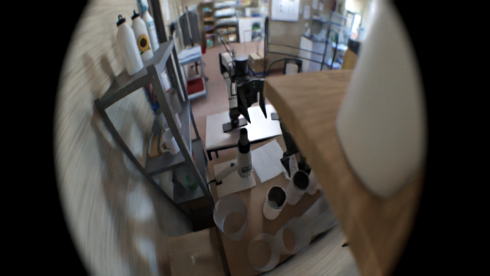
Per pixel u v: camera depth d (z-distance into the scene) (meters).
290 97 0.108
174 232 0.778
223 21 4.401
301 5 2.226
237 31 4.678
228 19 4.306
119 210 0.345
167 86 0.959
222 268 0.545
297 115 0.095
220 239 0.733
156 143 0.724
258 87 0.489
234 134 0.939
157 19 1.275
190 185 0.920
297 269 0.260
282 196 0.495
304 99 0.107
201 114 2.345
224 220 0.549
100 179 0.283
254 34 5.210
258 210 0.569
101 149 0.316
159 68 0.393
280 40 2.712
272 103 0.128
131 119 0.578
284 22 2.447
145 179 0.620
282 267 0.380
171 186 0.981
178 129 0.535
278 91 0.114
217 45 5.021
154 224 0.574
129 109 0.566
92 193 0.228
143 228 0.466
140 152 0.627
